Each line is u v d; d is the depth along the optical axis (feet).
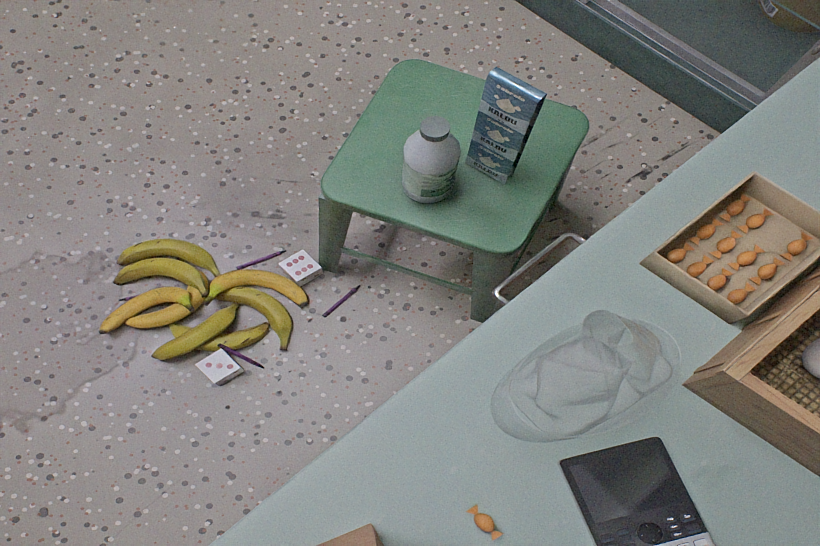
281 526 2.577
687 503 2.577
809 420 2.341
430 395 2.694
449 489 2.616
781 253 2.841
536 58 5.971
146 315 5.273
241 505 5.096
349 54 5.951
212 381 5.130
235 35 5.971
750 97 5.452
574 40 6.016
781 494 2.636
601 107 5.877
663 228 2.868
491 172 4.052
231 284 5.321
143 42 5.939
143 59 5.903
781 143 2.962
